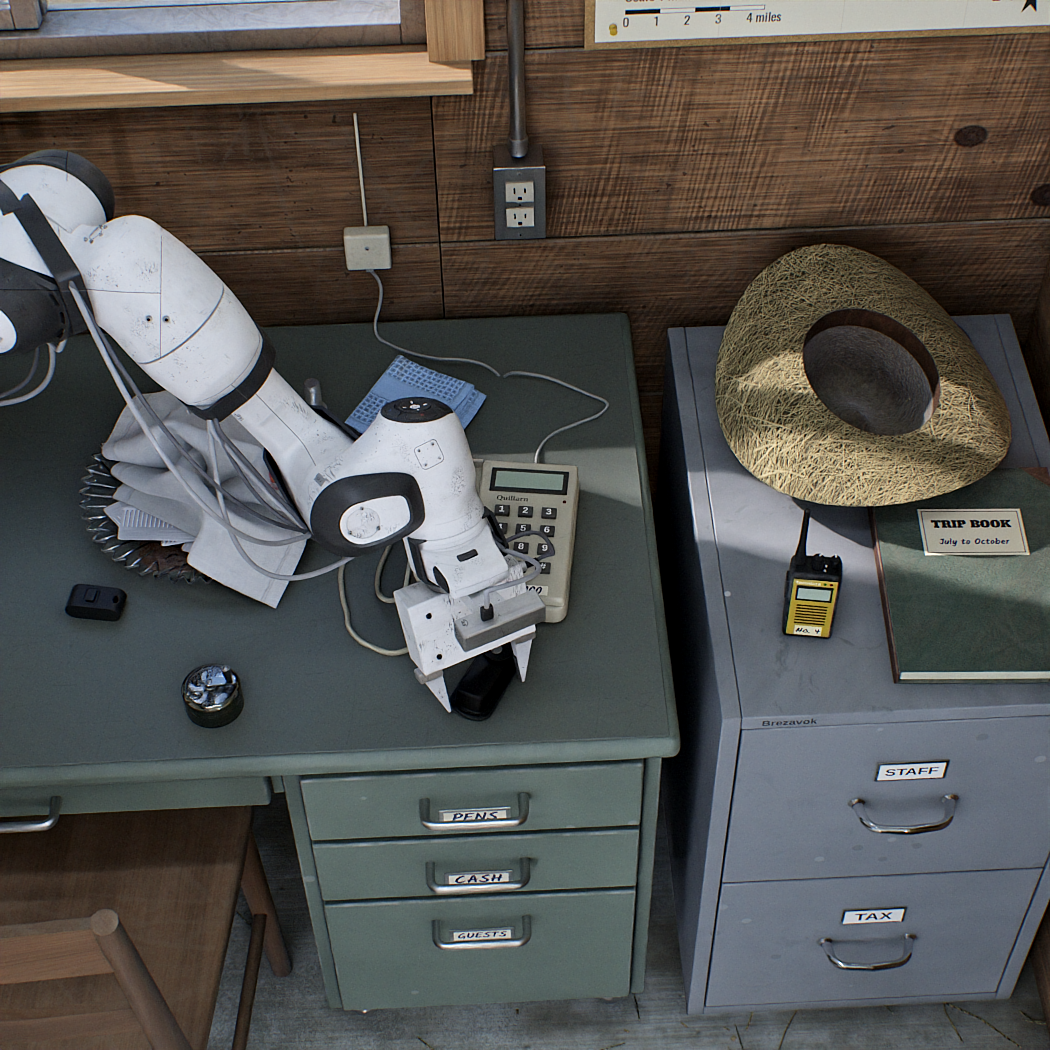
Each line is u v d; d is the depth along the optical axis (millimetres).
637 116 2233
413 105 2205
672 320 2488
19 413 2327
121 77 2129
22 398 1938
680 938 2652
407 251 2376
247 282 2402
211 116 2202
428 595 1938
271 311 2442
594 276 2423
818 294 2289
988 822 2250
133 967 1776
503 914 2290
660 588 2145
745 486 2275
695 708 2322
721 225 2368
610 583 2142
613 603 2124
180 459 2153
